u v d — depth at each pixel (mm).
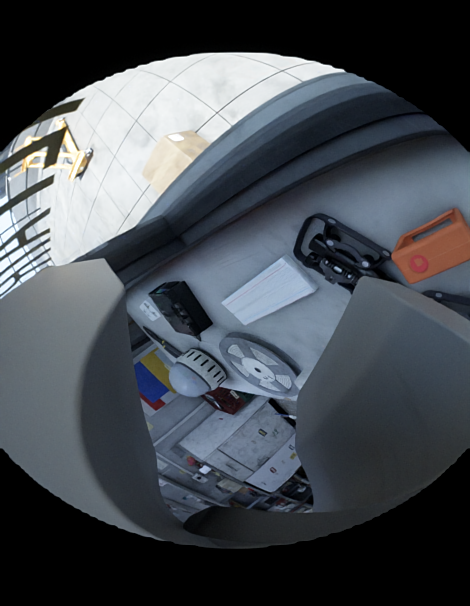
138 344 910
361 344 62
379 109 86
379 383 51
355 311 69
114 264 261
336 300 298
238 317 434
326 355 83
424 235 180
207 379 611
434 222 159
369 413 53
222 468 1810
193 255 414
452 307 197
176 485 1857
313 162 157
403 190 167
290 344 412
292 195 243
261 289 353
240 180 198
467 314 185
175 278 499
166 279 524
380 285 58
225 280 406
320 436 70
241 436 1967
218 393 2181
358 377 58
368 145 121
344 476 54
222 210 244
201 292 473
